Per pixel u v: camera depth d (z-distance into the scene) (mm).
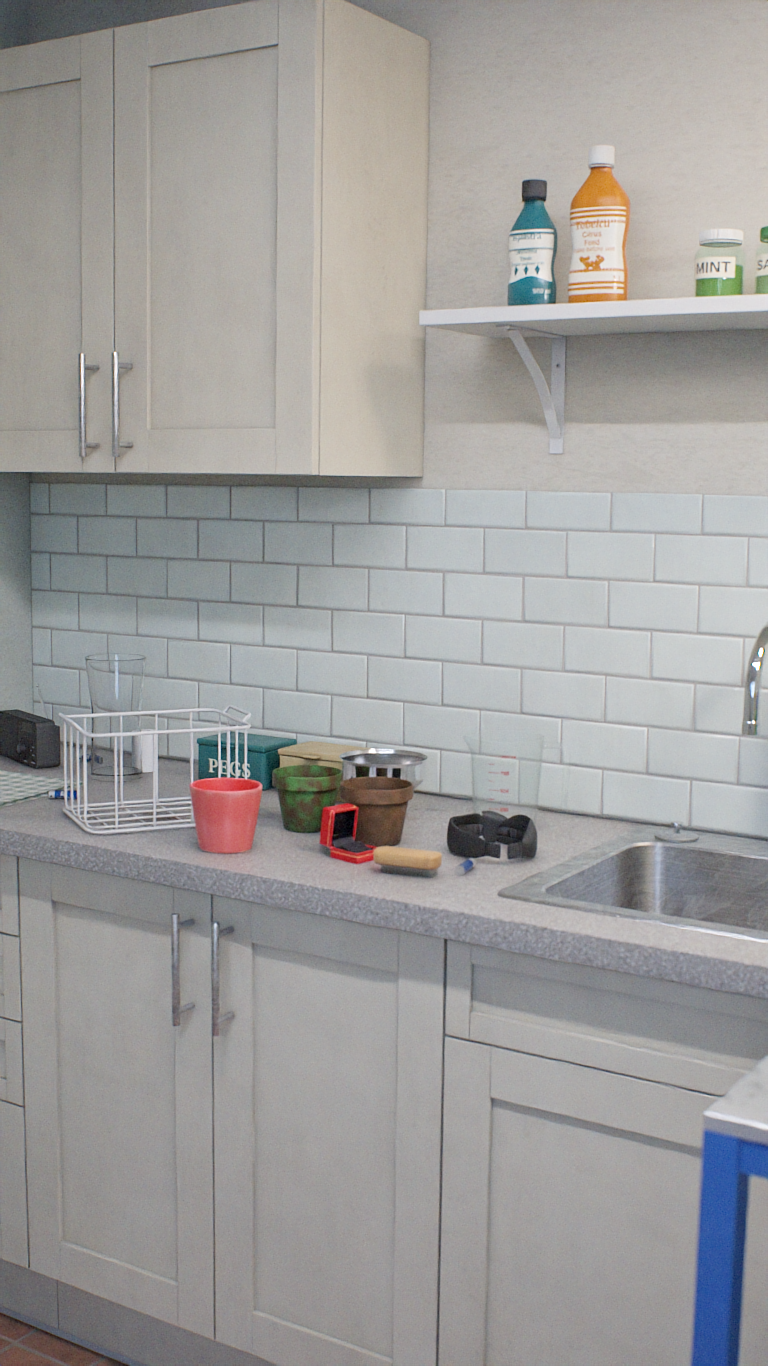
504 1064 2024
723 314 2131
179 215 2469
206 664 2943
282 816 2433
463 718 2661
